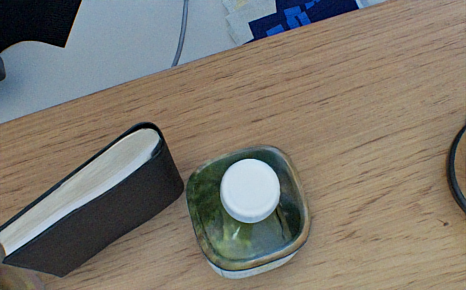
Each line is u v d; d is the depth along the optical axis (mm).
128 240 571
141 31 866
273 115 589
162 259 568
